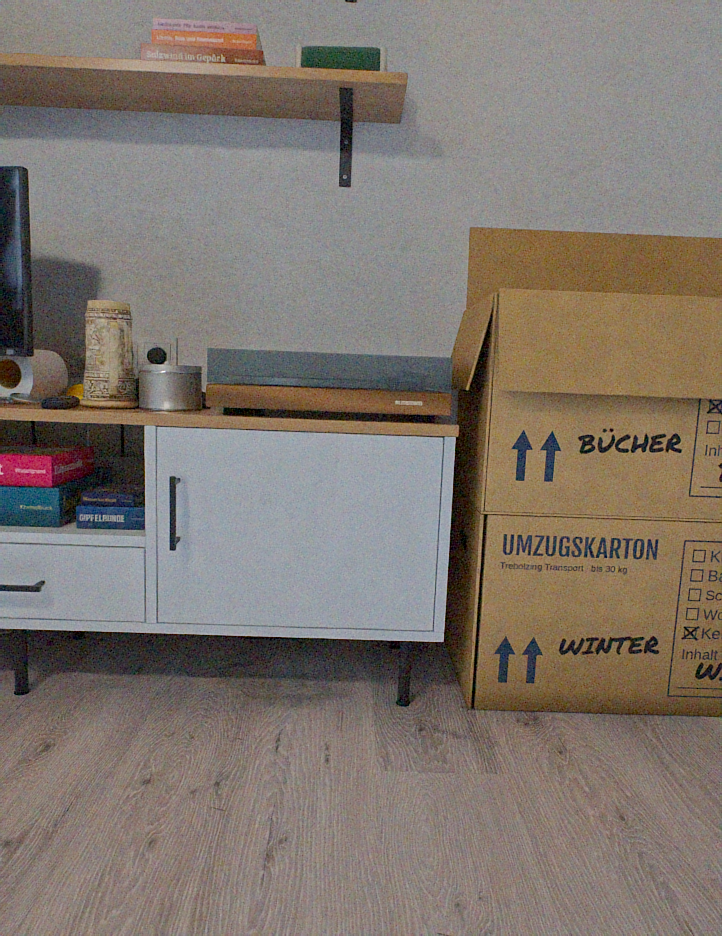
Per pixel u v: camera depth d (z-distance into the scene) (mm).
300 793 1015
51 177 1497
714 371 1170
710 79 1489
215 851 885
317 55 1326
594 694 1291
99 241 1518
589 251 1523
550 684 1286
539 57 1477
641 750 1173
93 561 1206
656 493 1235
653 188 1521
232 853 883
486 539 1244
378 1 1455
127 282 1532
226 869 854
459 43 1470
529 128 1498
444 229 1526
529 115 1494
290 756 1112
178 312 1544
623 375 1165
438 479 1195
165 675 1389
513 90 1486
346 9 1457
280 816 961
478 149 1502
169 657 1477
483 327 1201
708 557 1255
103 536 1204
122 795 994
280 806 983
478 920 789
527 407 1209
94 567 1208
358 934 763
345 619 1230
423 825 953
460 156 1504
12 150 1487
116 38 1458
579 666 1282
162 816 951
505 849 911
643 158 1511
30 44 1457
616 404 1210
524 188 1516
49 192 1501
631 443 1221
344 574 1217
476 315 1317
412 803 1002
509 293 1177
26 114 1477
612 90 1489
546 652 1277
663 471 1230
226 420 1170
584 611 1266
